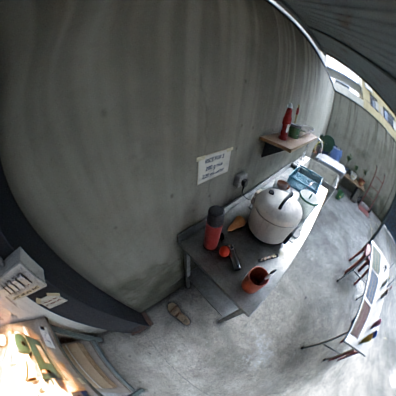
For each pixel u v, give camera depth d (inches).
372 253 27.54
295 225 25.98
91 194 14.54
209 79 15.51
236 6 7.16
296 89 30.06
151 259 29.25
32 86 3.97
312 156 102.05
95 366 18.02
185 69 13.03
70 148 10.66
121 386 14.85
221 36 11.78
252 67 17.81
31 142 7.37
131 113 12.81
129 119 13.05
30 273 5.81
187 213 28.54
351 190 106.53
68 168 11.43
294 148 26.85
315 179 51.09
